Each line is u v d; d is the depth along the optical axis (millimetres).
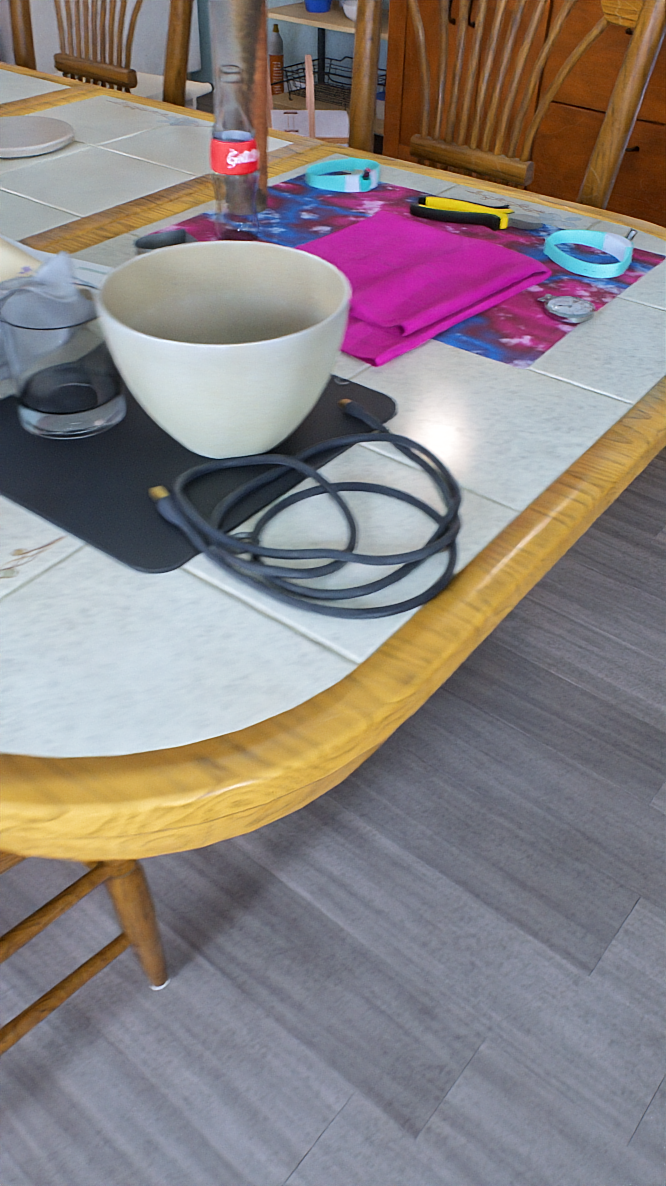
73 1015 1168
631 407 815
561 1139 1073
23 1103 1090
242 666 568
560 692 1597
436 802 1421
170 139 1371
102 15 1708
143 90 2487
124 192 1197
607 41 2724
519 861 1347
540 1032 1164
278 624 597
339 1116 1086
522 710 1565
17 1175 1035
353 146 1501
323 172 1259
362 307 920
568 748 1505
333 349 673
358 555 629
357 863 1339
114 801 492
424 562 646
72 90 1566
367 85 1451
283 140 1378
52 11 3702
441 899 1299
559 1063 1136
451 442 763
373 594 620
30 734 525
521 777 1460
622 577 1830
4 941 938
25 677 557
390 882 1317
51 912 967
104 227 1104
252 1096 1101
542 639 1694
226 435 682
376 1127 1078
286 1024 1165
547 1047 1150
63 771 506
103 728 529
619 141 1252
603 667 1644
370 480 720
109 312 696
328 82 4095
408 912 1283
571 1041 1156
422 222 1133
